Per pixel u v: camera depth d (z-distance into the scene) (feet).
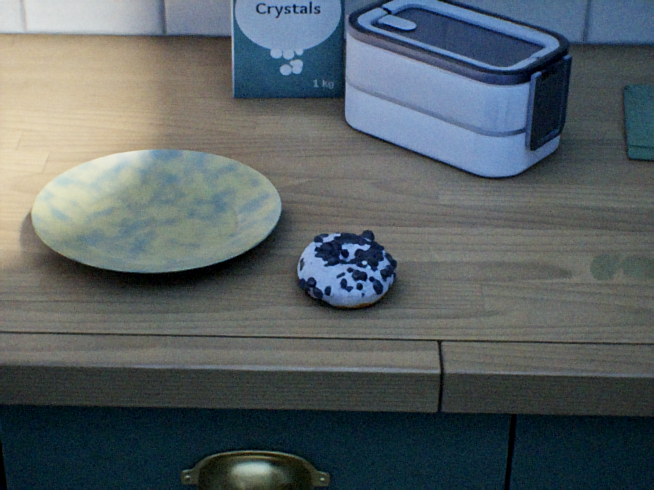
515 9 5.341
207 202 4.335
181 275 4.034
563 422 3.838
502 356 3.738
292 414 3.830
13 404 3.744
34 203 4.199
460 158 4.542
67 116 4.839
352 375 3.686
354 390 3.709
